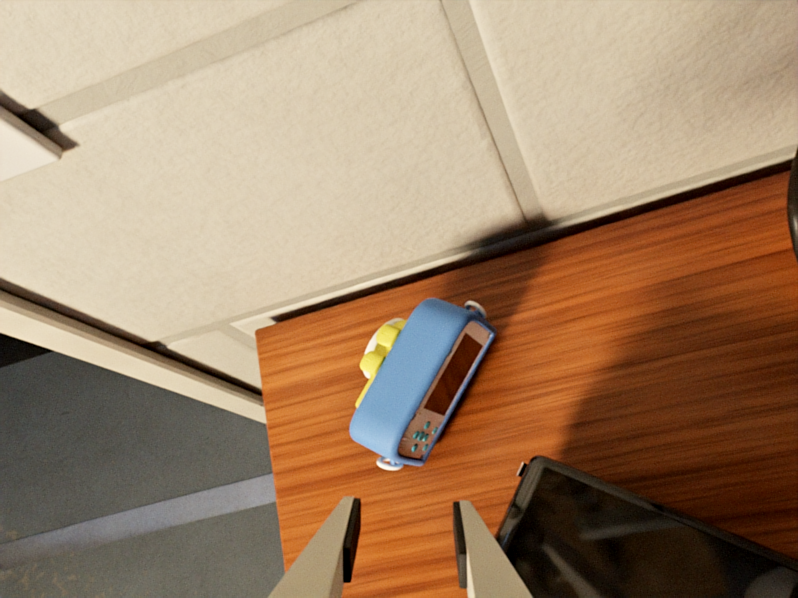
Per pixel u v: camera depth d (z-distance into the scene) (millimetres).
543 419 385
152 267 405
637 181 402
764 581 261
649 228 410
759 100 352
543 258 426
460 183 376
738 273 382
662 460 357
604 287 405
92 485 1556
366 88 298
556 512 291
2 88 269
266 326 480
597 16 283
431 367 350
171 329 486
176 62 272
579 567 281
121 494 1519
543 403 389
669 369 373
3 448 1693
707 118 358
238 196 354
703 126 364
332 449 422
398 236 417
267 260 418
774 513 332
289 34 267
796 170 325
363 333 449
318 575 166
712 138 375
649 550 275
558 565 283
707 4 288
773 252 381
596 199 413
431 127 328
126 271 405
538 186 390
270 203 364
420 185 371
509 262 433
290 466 428
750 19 300
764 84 341
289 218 380
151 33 256
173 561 1409
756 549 266
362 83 295
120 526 1483
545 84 314
